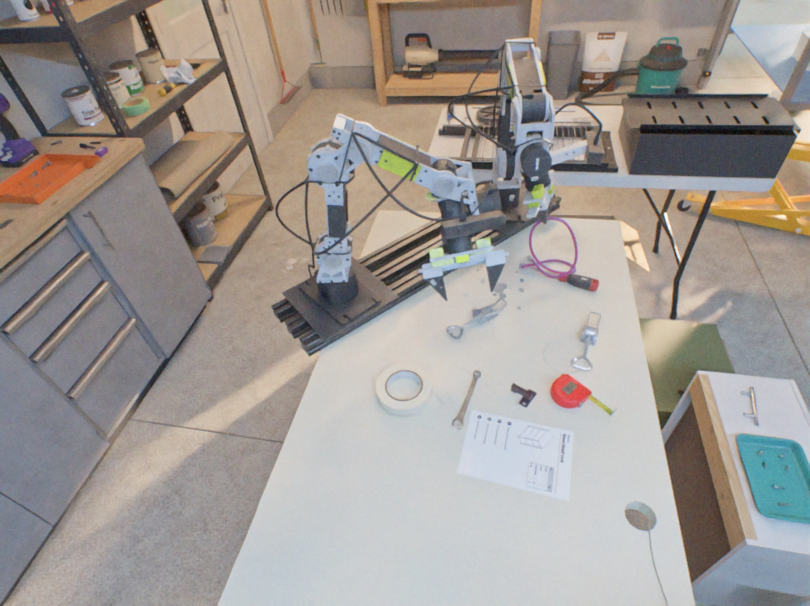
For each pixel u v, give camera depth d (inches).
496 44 156.97
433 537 33.25
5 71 69.57
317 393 42.79
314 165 37.44
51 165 67.49
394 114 157.43
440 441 38.41
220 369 85.76
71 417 65.22
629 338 44.22
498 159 53.03
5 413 56.23
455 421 39.32
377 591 31.17
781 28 157.65
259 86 140.98
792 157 88.14
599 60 150.04
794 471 46.44
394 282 52.34
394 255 54.82
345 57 169.65
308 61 172.49
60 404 63.36
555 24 149.61
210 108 119.48
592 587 30.30
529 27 149.01
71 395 65.22
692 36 144.67
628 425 38.02
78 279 65.51
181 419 78.81
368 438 39.15
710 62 144.74
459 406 40.58
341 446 38.84
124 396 75.64
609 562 31.22
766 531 43.03
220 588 60.16
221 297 99.68
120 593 60.73
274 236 113.73
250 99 136.93
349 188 126.47
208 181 94.85
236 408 79.44
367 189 125.34
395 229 59.53
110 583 61.68
